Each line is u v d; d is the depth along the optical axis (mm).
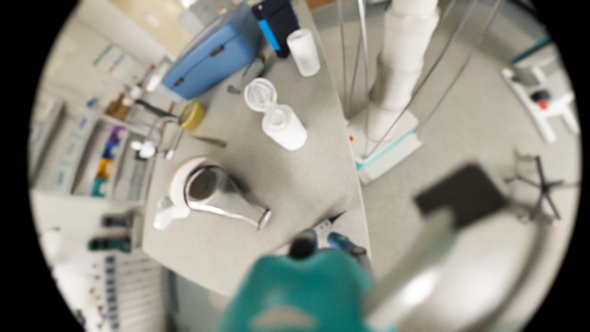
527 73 541
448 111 795
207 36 270
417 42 226
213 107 355
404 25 203
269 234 188
